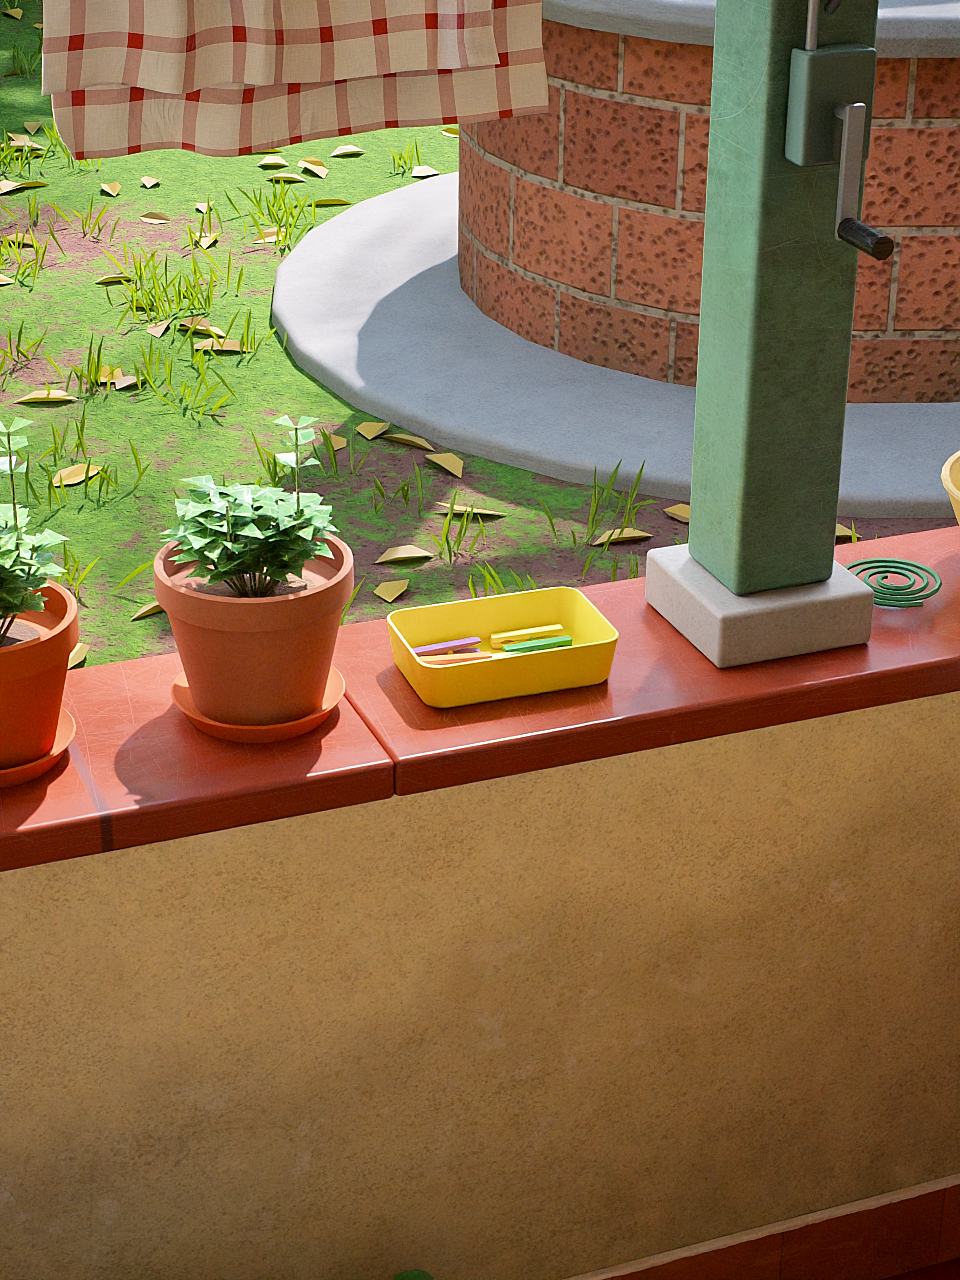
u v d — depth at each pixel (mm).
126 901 2115
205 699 2171
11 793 2084
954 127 4743
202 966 2174
